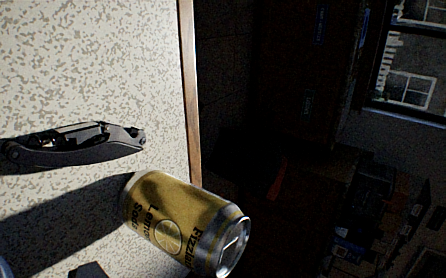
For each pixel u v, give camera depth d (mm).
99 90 198
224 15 1499
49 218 190
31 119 161
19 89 149
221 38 1541
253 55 1895
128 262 285
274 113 1896
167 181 231
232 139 1784
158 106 257
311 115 1740
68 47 168
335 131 1664
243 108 2050
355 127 2113
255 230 2404
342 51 1462
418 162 1916
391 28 1767
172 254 203
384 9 1636
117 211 235
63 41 164
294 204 2017
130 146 223
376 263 2258
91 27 177
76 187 205
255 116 1993
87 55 181
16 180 162
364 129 2076
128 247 278
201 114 1593
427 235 2074
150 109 249
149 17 217
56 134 174
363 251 1950
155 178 234
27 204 173
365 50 1830
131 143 224
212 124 1732
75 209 209
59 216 197
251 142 1692
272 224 2244
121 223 259
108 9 183
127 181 238
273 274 2516
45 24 151
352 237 2194
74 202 206
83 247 226
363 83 1932
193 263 189
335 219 1828
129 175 251
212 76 1576
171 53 251
